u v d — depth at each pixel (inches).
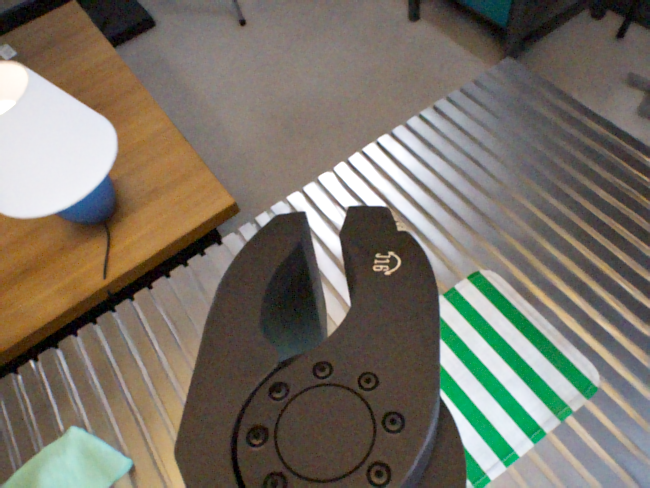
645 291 24.76
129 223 40.86
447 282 26.44
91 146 34.19
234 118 85.82
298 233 7.00
